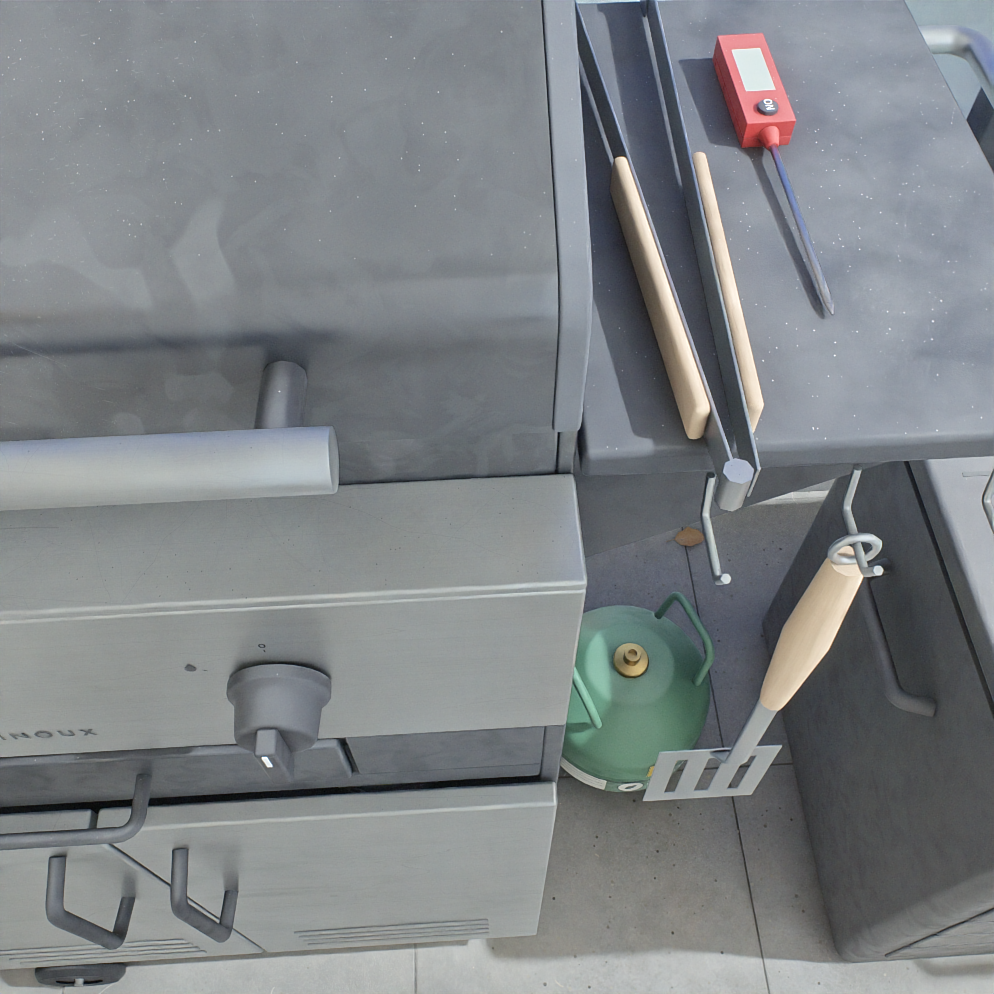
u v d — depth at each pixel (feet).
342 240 1.060
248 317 1.066
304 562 1.286
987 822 2.434
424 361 1.125
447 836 2.112
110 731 1.618
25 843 1.709
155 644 1.346
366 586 1.266
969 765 2.510
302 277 1.057
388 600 1.282
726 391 1.353
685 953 3.629
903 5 1.903
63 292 1.049
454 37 1.090
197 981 3.581
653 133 1.686
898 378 1.380
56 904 2.024
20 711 1.522
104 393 1.139
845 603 1.480
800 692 3.826
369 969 3.602
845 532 3.274
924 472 2.626
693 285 1.483
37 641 1.316
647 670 3.489
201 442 1.012
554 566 1.281
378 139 1.074
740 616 4.394
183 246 1.055
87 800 1.933
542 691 1.581
